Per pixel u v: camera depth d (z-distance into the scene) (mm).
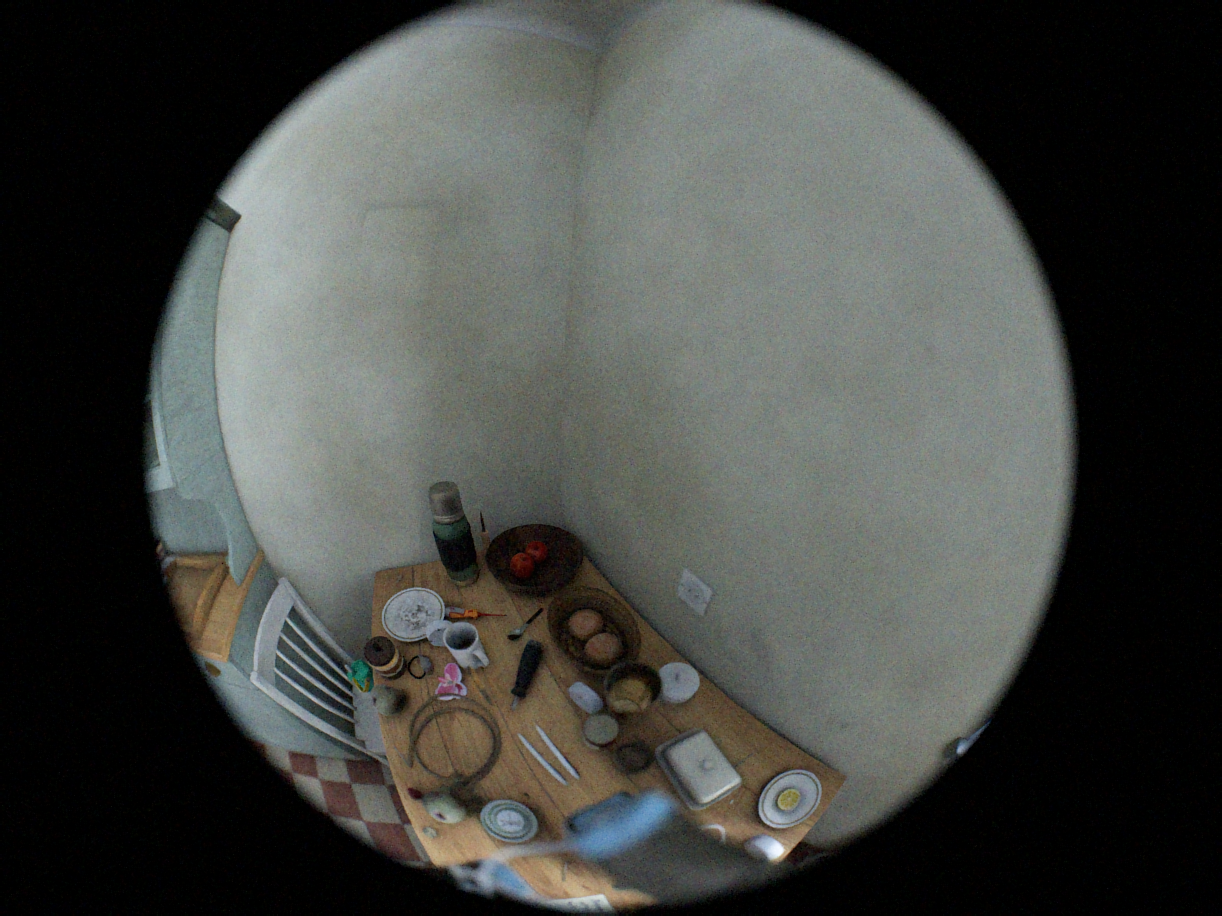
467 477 819
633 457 652
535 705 400
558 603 627
